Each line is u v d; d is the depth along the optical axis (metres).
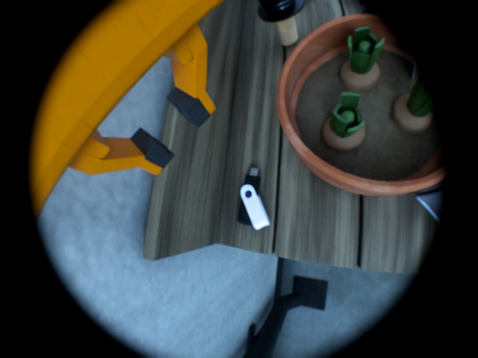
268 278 0.726
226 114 0.314
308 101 0.166
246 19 0.372
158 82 0.213
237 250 0.436
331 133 0.143
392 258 0.193
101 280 0.151
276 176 0.276
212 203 0.278
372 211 0.215
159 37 0.050
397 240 0.195
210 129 0.269
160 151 0.089
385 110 0.138
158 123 0.216
